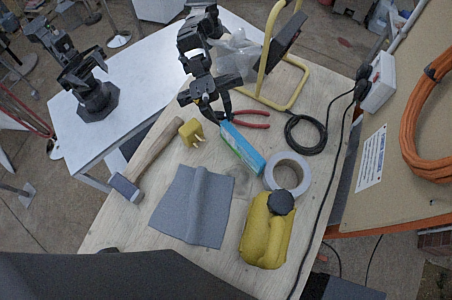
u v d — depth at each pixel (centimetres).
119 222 48.4
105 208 49.7
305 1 242.1
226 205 50.7
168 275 25.0
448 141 20.3
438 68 22.3
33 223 124.0
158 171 54.1
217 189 52.2
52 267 10.1
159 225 48.4
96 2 230.1
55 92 175.6
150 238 47.2
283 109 60.8
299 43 201.1
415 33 35.4
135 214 49.4
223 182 52.9
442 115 22.7
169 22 214.9
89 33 214.3
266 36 42.0
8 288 6.4
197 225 47.2
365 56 199.0
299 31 55.5
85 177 73.1
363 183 42.1
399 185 28.9
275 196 36.1
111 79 84.5
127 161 112.5
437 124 23.5
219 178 53.4
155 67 86.7
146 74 85.1
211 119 49.4
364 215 36.2
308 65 70.5
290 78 67.5
